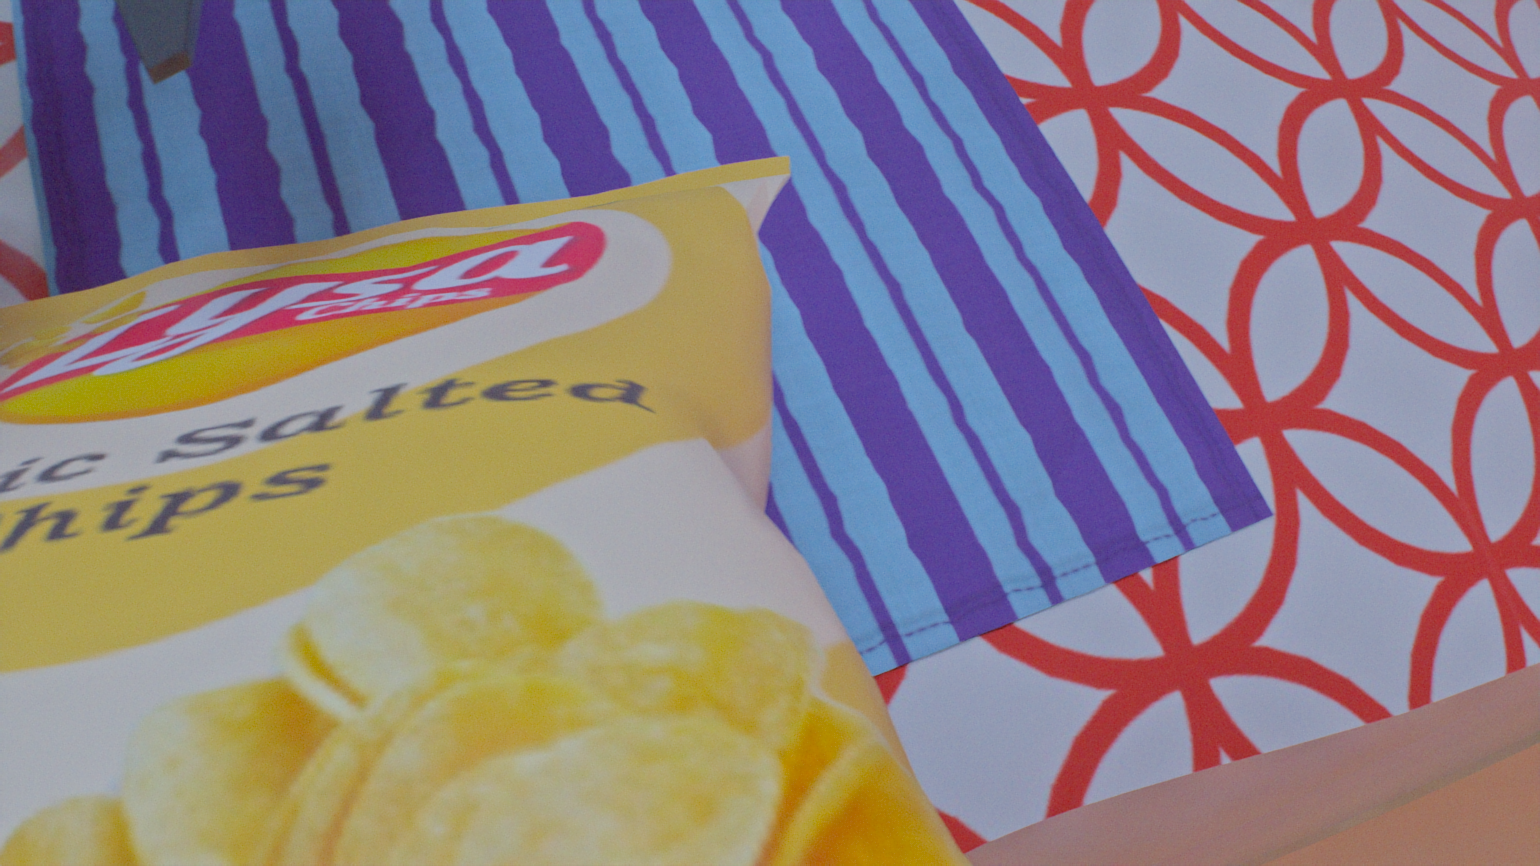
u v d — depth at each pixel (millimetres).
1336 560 277
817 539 248
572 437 91
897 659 239
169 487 88
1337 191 342
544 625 75
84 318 160
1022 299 291
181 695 72
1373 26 392
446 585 77
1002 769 234
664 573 80
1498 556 290
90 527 85
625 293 122
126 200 248
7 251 237
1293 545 276
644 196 165
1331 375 305
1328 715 256
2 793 68
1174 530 269
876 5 330
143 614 77
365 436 91
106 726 71
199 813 67
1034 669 246
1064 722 242
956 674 242
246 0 283
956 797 229
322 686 72
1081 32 347
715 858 65
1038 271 296
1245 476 281
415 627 75
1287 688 257
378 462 88
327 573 78
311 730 70
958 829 226
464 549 80
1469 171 366
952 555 253
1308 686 259
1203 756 245
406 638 74
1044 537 260
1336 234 332
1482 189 363
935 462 263
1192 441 282
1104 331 292
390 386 97
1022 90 329
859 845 67
